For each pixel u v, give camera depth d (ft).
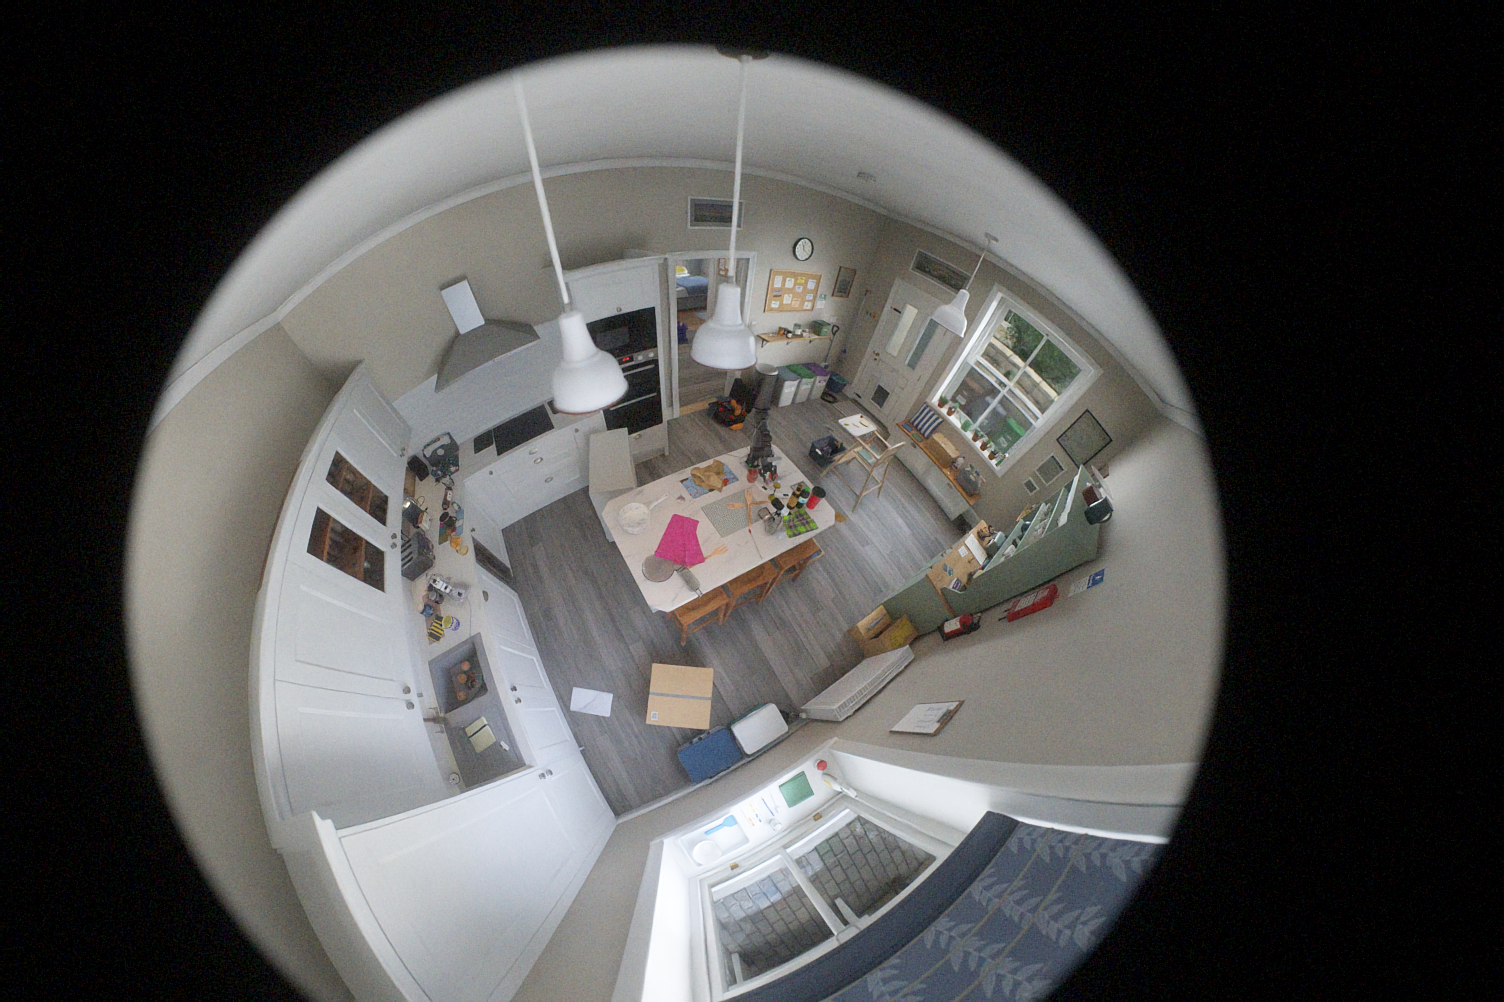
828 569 9.161
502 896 2.036
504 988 1.005
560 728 6.778
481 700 5.067
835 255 6.168
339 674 2.327
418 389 5.478
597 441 8.018
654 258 4.186
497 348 5.100
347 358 3.376
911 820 2.470
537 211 3.040
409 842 1.541
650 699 6.989
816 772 4.449
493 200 2.319
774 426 11.583
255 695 1.036
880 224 4.647
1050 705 1.416
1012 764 1.311
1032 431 5.453
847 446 11.242
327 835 0.825
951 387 7.930
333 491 2.951
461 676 5.637
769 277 6.864
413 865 1.413
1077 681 1.249
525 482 8.690
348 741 2.047
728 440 11.226
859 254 6.108
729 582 6.779
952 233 2.847
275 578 1.609
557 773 5.252
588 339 1.819
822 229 5.085
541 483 9.104
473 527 6.842
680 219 4.376
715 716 7.731
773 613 8.699
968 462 8.606
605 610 8.843
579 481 9.956
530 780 4.235
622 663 8.291
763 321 8.702
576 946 1.823
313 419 3.081
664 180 3.153
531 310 5.461
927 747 2.649
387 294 2.867
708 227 4.738
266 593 1.420
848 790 3.569
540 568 9.387
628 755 7.393
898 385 9.804
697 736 7.506
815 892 2.345
